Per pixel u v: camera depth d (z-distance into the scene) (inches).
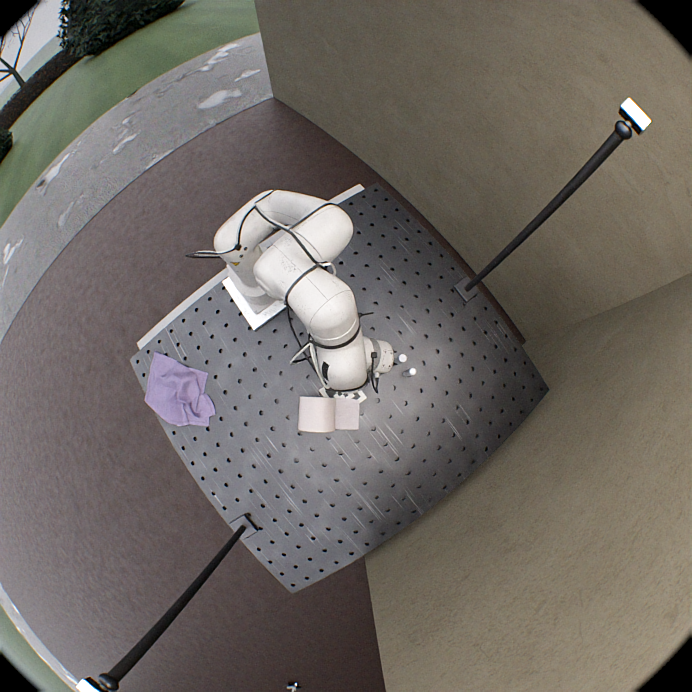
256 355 29.09
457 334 29.34
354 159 67.43
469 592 13.01
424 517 27.15
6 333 59.94
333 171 66.55
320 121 67.22
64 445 53.03
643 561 4.73
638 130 4.83
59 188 72.51
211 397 28.28
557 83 16.14
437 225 61.19
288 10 33.17
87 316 60.03
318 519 25.88
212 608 45.70
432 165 48.28
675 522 4.41
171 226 64.31
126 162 71.23
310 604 46.85
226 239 18.97
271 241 31.68
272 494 26.40
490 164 36.48
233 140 70.26
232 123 72.28
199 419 27.78
